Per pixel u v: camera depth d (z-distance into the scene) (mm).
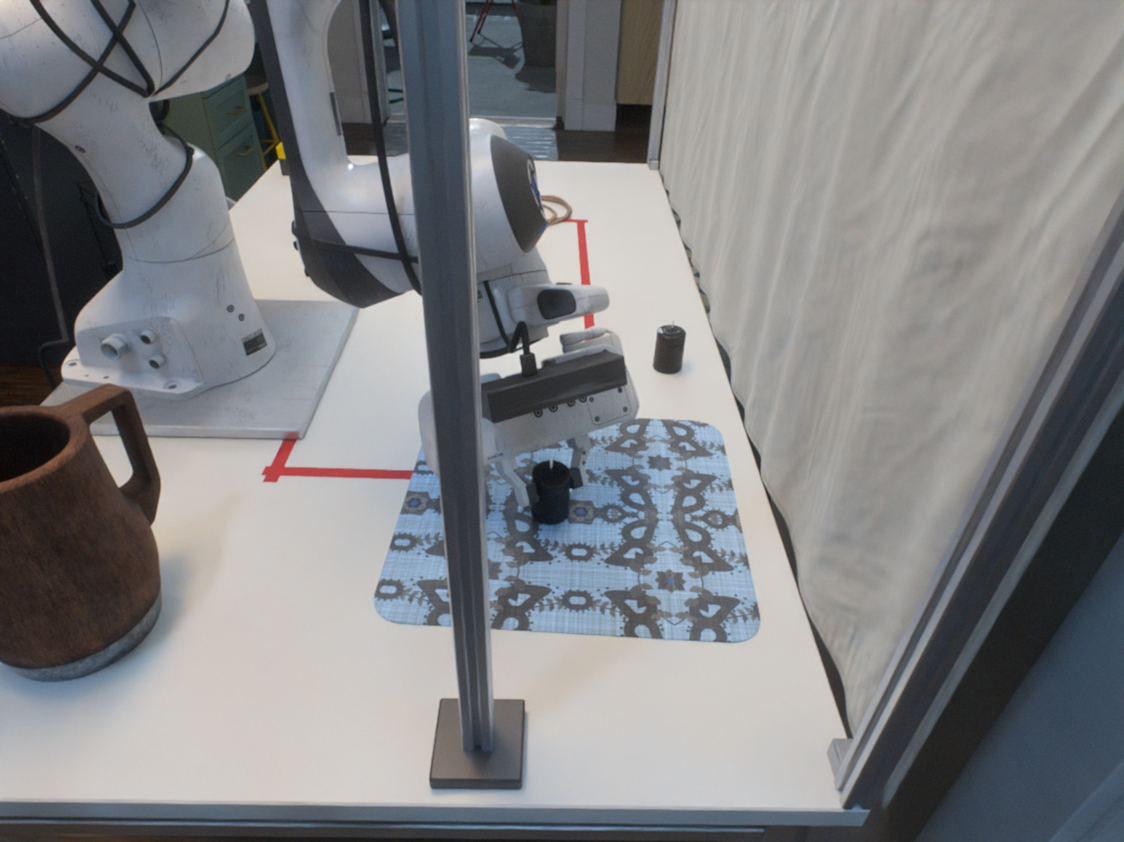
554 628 586
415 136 256
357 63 4176
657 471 743
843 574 547
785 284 688
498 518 683
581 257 1149
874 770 459
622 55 4285
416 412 813
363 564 636
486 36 6664
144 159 678
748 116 826
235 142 2845
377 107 469
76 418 507
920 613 385
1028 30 346
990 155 375
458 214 273
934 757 734
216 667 551
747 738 518
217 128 2692
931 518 425
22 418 514
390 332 950
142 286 760
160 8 641
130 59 633
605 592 617
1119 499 505
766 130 781
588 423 664
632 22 4184
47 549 473
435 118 257
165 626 579
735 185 876
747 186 836
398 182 515
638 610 603
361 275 530
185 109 2627
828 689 551
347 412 810
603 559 646
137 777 484
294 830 516
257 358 844
